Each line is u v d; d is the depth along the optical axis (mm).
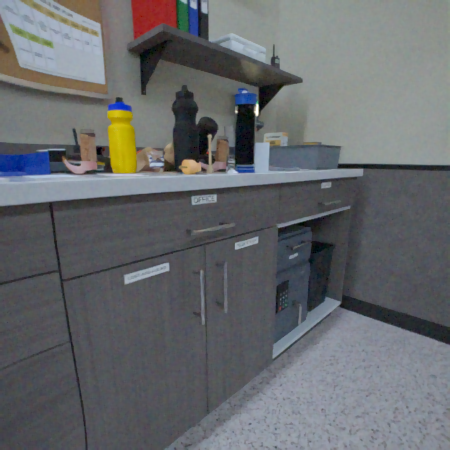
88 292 611
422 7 1402
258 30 1772
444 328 1524
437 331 1548
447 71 1359
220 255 890
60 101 1075
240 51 1350
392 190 1597
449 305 1493
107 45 1122
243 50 1363
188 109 799
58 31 1007
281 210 1097
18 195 470
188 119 811
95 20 1083
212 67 1436
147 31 1125
